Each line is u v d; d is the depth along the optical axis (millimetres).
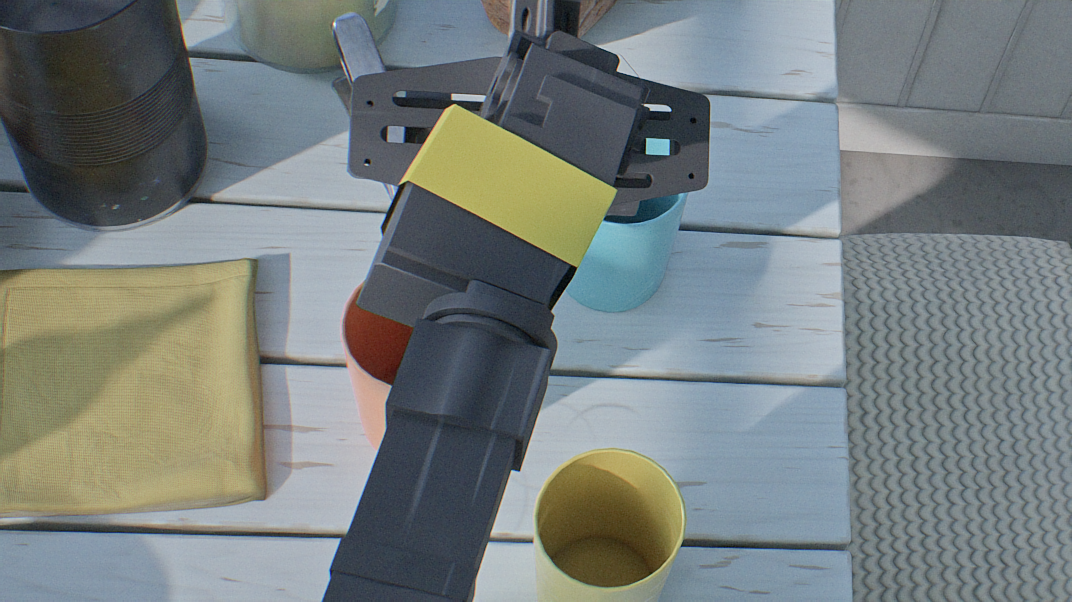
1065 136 2063
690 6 1222
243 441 1003
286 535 1005
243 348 1028
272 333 1050
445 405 605
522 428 608
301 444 1021
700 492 1053
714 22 1219
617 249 1022
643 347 1091
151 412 1009
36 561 962
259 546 988
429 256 623
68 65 921
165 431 1005
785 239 1147
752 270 1131
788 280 1133
